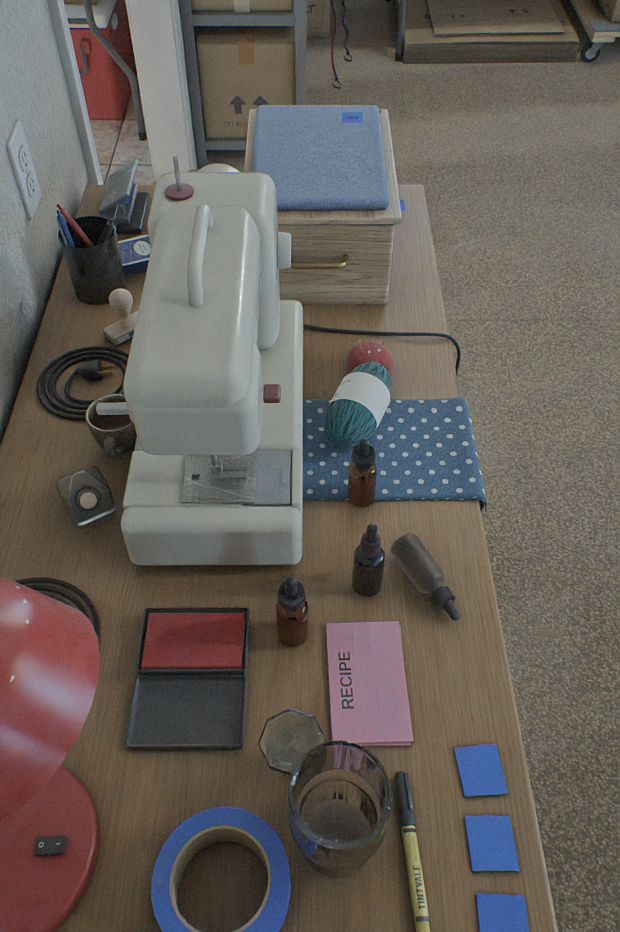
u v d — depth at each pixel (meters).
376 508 0.948
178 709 0.785
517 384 2.168
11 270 1.103
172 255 0.815
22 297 1.144
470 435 1.018
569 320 2.342
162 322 0.747
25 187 1.144
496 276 2.479
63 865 0.681
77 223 1.170
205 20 2.523
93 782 0.743
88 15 2.698
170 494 0.856
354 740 0.763
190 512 0.838
